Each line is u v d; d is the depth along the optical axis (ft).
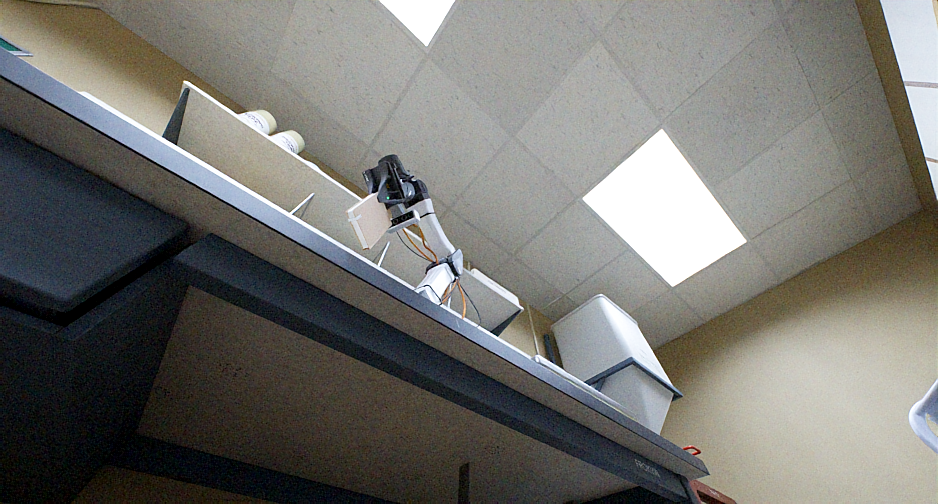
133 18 4.716
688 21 4.673
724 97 5.280
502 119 5.529
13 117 0.841
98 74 3.896
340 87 5.249
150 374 1.474
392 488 2.534
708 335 8.430
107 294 0.914
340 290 1.213
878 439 5.394
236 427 1.916
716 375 7.785
